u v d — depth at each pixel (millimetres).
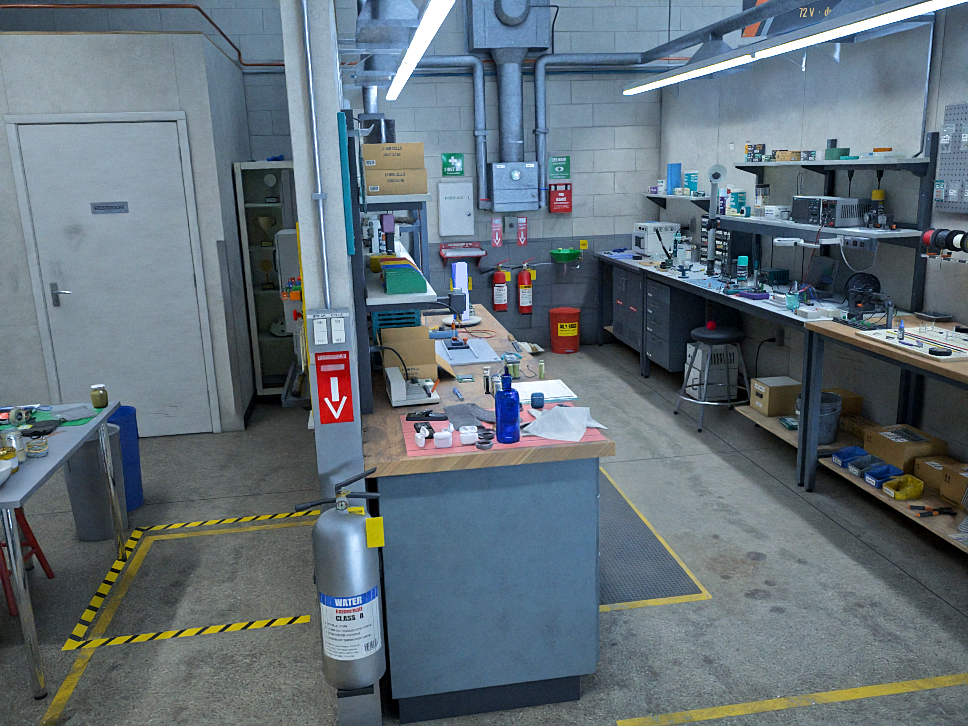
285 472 4745
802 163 4769
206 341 5367
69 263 5139
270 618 3193
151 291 5255
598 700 2640
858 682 2689
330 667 2243
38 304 5149
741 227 5404
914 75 4102
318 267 2151
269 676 2825
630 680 2736
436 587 2460
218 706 2676
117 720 2625
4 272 5089
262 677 2821
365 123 3259
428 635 2493
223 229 5249
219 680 2813
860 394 4728
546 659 2578
